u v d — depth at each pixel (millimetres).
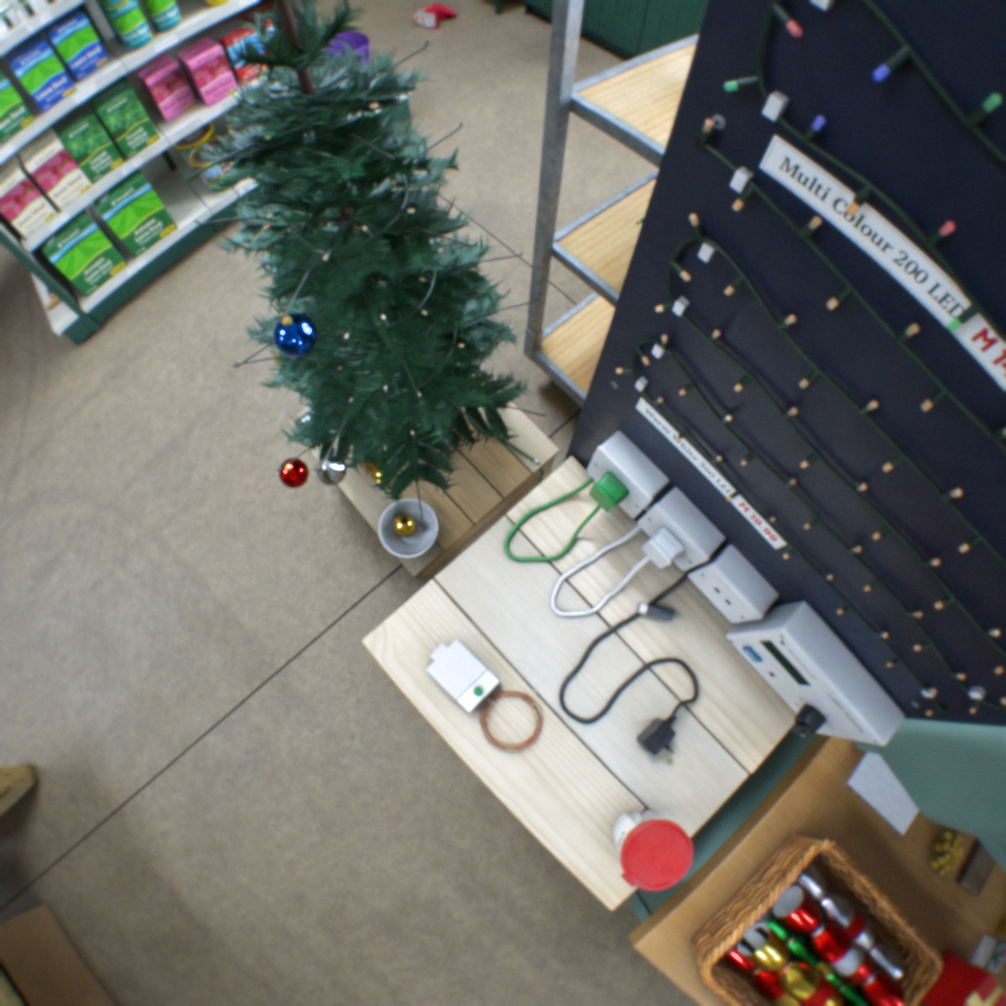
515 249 1935
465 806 1351
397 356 677
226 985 1142
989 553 261
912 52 136
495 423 990
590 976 1177
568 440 1689
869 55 154
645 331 430
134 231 1698
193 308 1879
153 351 1822
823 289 261
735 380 379
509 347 1796
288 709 1433
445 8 2538
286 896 1253
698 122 248
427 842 1317
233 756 1384
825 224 232
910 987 441
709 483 509
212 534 1598
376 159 517
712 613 683
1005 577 258
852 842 572
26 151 1269
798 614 485
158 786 1343
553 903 1256
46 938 1076
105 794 1324
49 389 1784
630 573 677
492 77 2328
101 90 1352
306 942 1207
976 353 202
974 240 171
